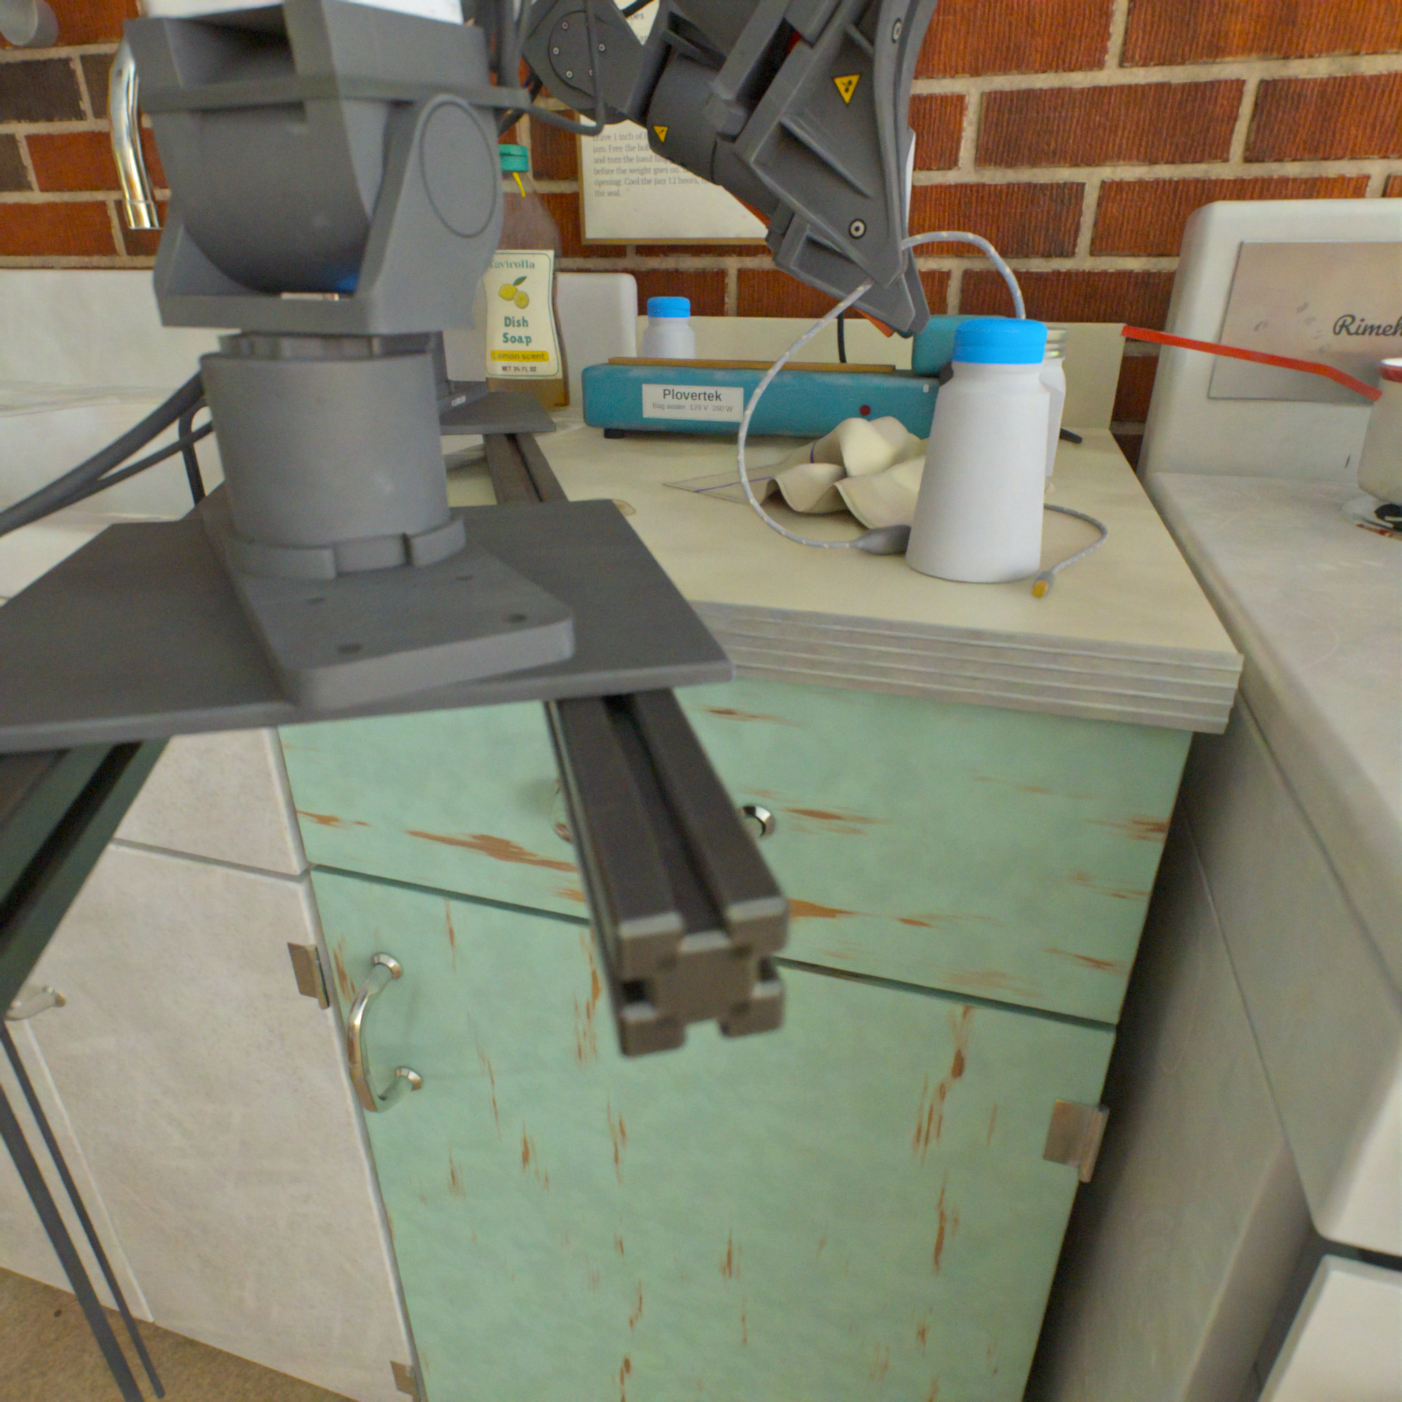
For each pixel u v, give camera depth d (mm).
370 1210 693
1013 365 385
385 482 260
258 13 229
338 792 519
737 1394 649
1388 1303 249
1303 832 304
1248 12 723
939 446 407
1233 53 735
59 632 248
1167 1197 400
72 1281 374
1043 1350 649
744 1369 634
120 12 980
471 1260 678
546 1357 703
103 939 648
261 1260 775
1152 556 457
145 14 720
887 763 412
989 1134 483
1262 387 670
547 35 541
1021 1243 509
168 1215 790
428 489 273
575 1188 605
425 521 274
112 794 221
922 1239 530
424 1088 608
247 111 235
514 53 262
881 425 624
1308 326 647
